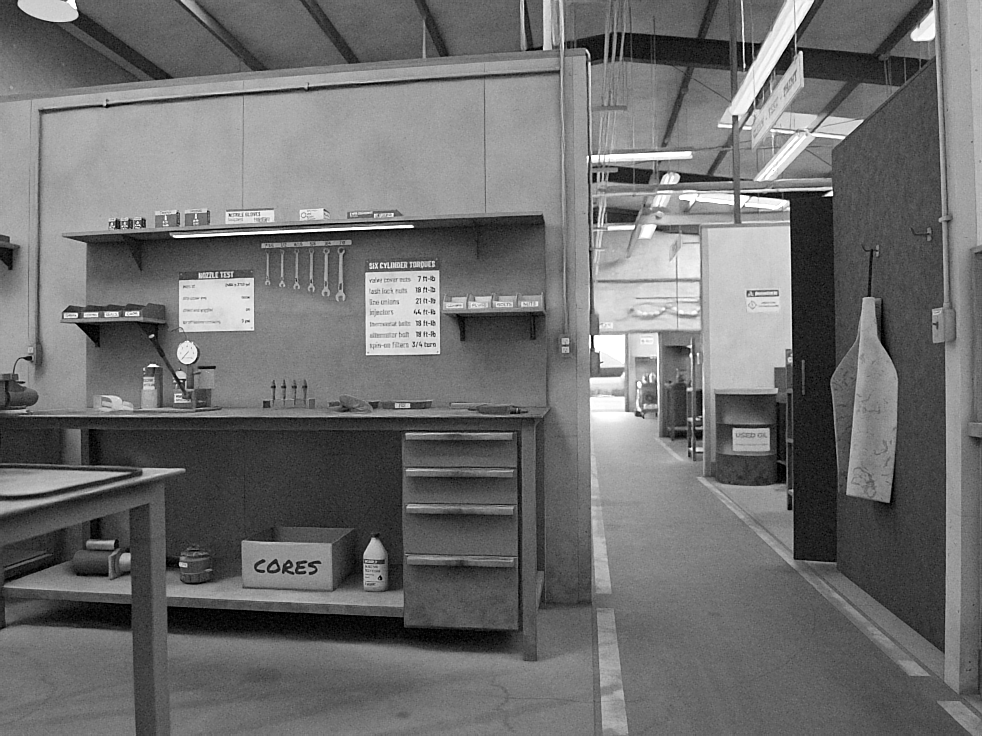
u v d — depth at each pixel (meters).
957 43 2.280
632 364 19.808
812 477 3.935
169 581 3.074
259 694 2.367
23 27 6.982
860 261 3.423
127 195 3.610
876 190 3.213
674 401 11.879
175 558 3.406
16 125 3.699
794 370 3.972
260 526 3.507
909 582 2.908
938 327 2.325
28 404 2.988
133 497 1.347
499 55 3.365
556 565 3.319
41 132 3.679
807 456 3.945
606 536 4.683
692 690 2.371
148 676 1.402
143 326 3.454
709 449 7.323
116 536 3.609
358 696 2.355
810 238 3.941
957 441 2.298
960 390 2.277
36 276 3.653
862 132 3.358
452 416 2.652
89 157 3.640
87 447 3.543
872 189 3.258
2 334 3.701
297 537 3.255
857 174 3.436
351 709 2.261
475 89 3.379
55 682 2.437
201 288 3.527
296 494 3.484
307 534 3.249
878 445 3.103
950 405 2.343
